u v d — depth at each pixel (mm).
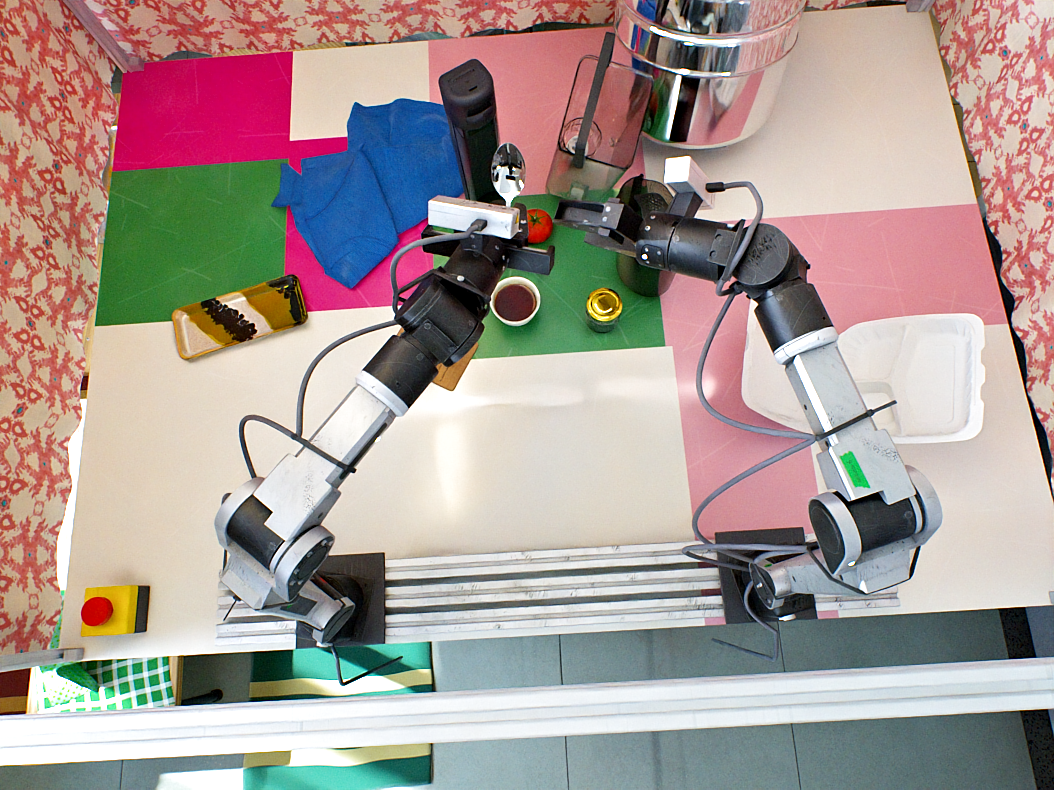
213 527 1094
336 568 1034
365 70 1306
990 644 1731
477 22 1296
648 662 1751
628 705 336
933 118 1233
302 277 1200
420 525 1082
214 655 1796
